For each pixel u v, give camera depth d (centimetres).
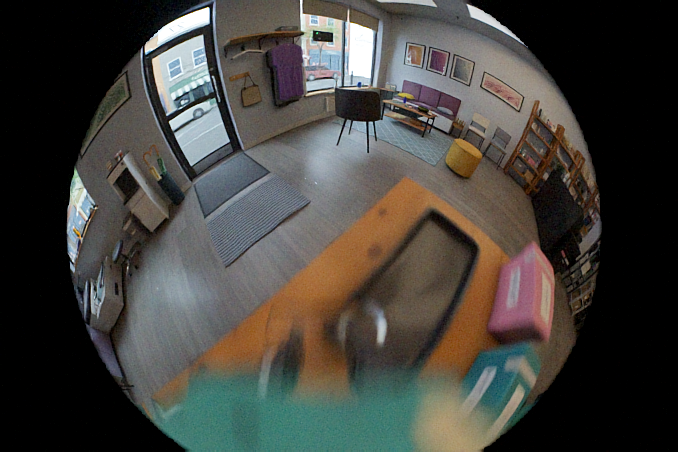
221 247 114.2
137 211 86.7
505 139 170.7
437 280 26.2
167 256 106.4
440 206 37.1
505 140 172.0
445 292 24.8
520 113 104.5
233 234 121.3
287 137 217.4
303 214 133.0
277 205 138.1
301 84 164.8
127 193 71.6
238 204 140.0
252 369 5.5
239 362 18.2
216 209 138.2
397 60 224.5
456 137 266.8
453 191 154.7
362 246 30.9
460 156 152.8
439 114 240.8
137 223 99.0
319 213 133.6
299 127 239.7
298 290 26.2
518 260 20.2
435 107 257.8
